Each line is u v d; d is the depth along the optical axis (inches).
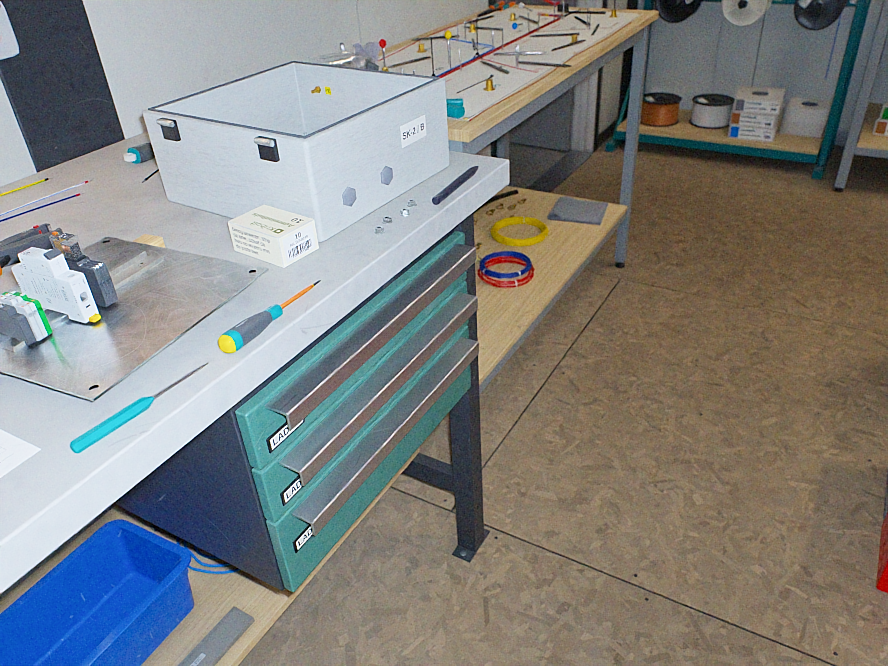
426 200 38.98
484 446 72.92
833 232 108.26
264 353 28.13
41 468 22.71
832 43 130.66
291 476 34.46
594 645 54.10
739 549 60.76
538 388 80.36
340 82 44.60
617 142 142.68
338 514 39.18
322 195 34.27
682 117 142.68
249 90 43.51
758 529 62.42
